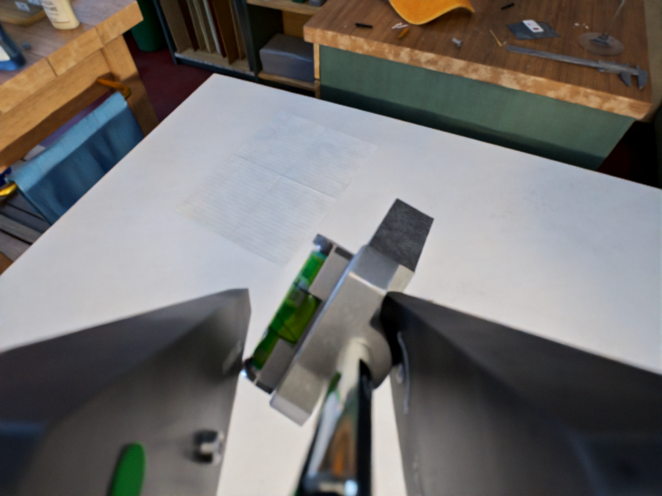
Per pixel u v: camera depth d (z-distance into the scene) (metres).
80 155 0.745
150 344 0.054
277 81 1.972
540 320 0.491
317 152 0.675
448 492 0.058
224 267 0.541
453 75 0.701
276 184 0.632
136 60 2.207
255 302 0.509
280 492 0.386
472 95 0.714
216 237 0.571
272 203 0.608
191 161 0.665
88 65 0.829
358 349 0.091
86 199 0.617
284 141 0.693
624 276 0.527
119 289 0.522
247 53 1.927
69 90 0.809
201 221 0.588
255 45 1.879
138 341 0.055
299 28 2.024
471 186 0.626
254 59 1.920
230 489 0.388
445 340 0.062
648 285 0.519
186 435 0.063
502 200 0.609
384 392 0.442
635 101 0.598
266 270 0.537
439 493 0.062
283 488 0.388
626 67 0.636
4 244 1.212
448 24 0.737
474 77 0.676
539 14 0.761
